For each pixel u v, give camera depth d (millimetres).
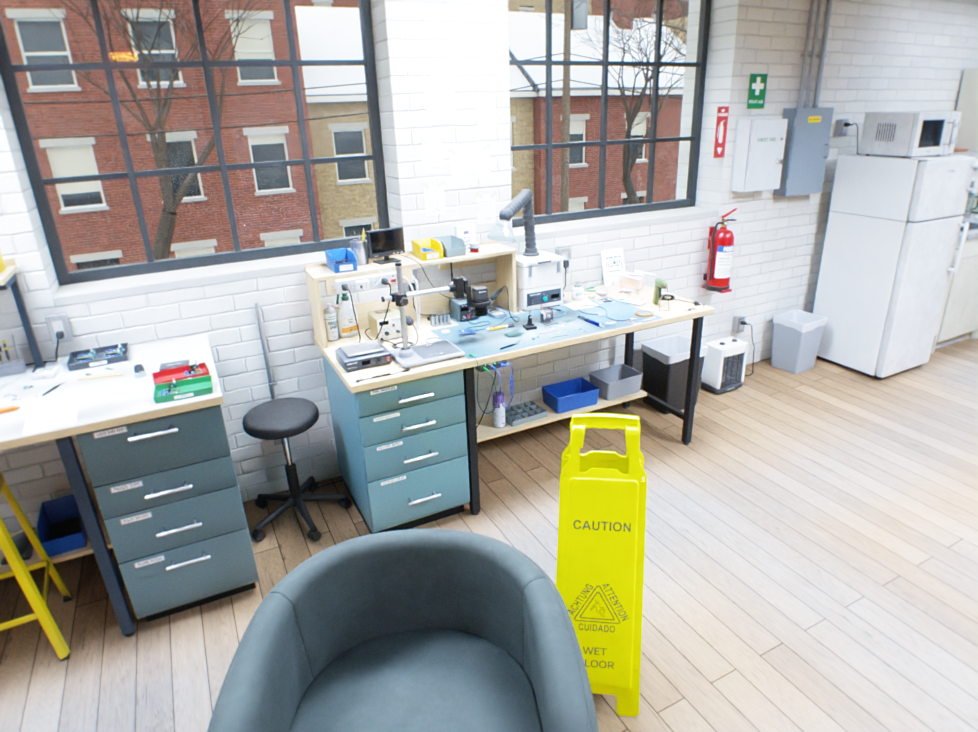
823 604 2334
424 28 2757
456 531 1648
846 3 3847
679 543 2701
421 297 3132
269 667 1335
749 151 3710
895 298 3945
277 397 3004
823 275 4377
